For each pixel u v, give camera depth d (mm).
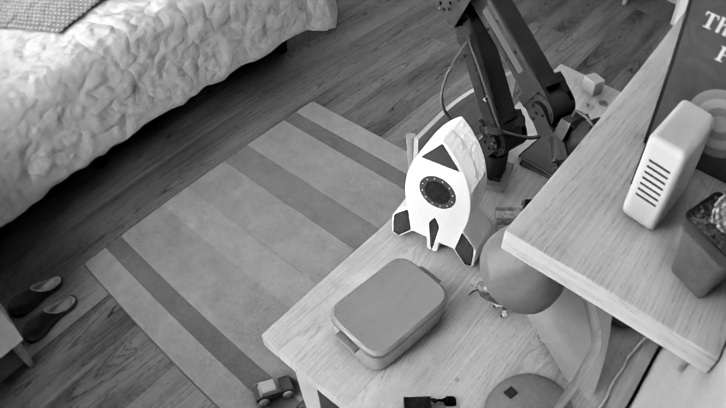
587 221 462
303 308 960
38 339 1665
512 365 880
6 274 1853
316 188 2112
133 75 1918
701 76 447
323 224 1995
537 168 1172
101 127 1910
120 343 1679
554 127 914
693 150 397
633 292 413
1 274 1853
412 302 893
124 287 1817
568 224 460
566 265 432
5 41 1863
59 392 1552
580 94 1363
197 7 2016
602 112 1315
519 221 463
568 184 491
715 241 368
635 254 437
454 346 907
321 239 1950
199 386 1582
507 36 910
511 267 618
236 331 1709
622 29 2963
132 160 2249
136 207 2070
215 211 2042
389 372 878
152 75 1994
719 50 421
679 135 402
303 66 2667
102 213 2052
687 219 382
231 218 2019
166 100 2097
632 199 446
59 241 1960
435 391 854
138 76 1938
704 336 382
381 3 3096
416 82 2564
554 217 466
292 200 2073
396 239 1058
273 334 926
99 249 1934
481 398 844
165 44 1976
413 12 3021
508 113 1040
